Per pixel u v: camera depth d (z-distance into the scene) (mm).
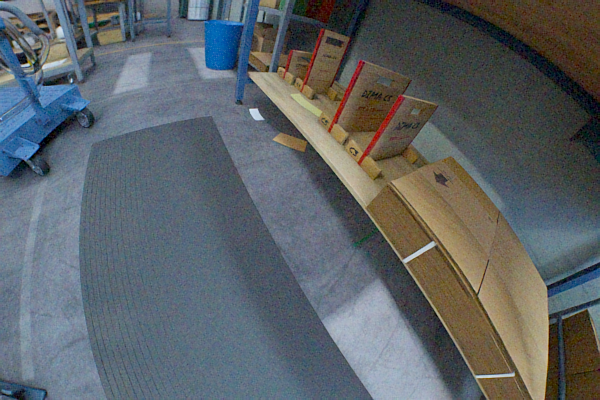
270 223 625
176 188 586
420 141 906
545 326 309
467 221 450
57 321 238
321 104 852
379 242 710
